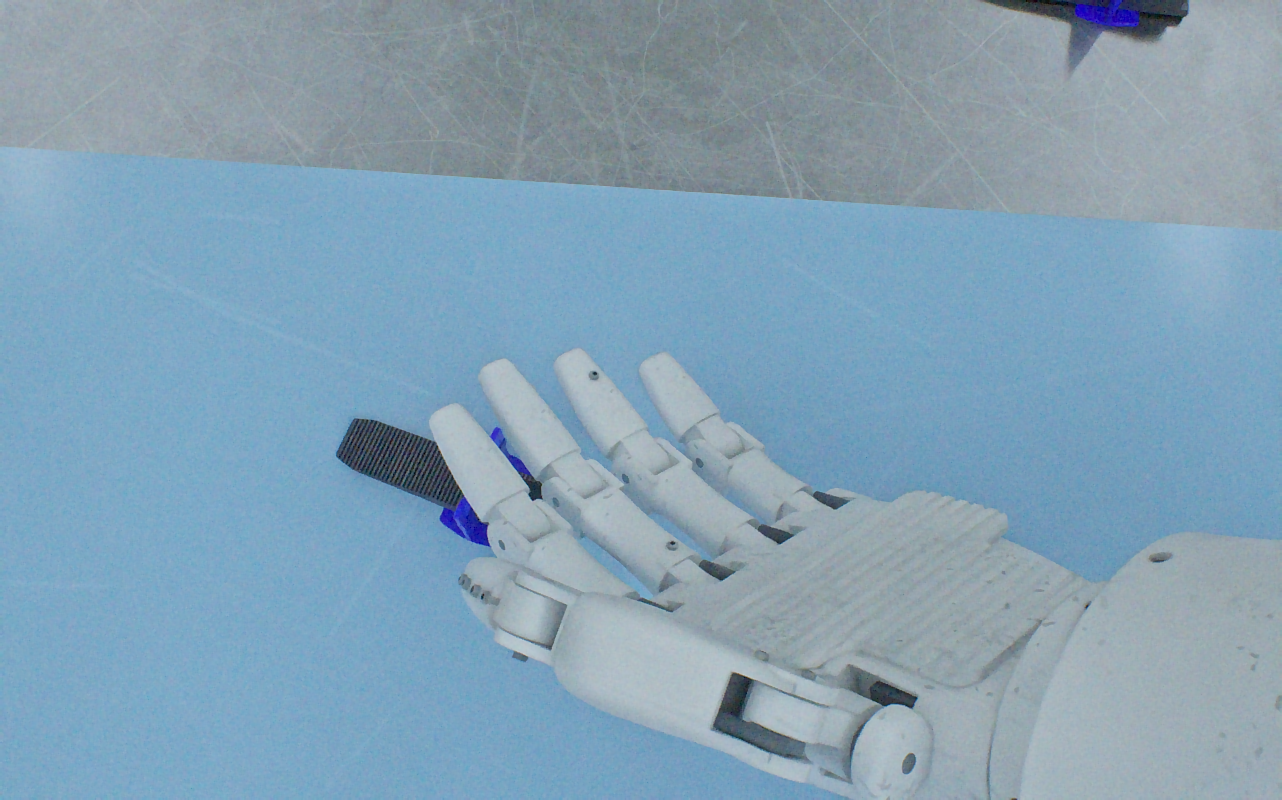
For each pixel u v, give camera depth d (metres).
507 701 0.401
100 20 0.476
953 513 0.301
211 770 0.395
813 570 0.288
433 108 0.465
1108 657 0.213
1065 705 0.214
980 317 0.440
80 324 0.438
